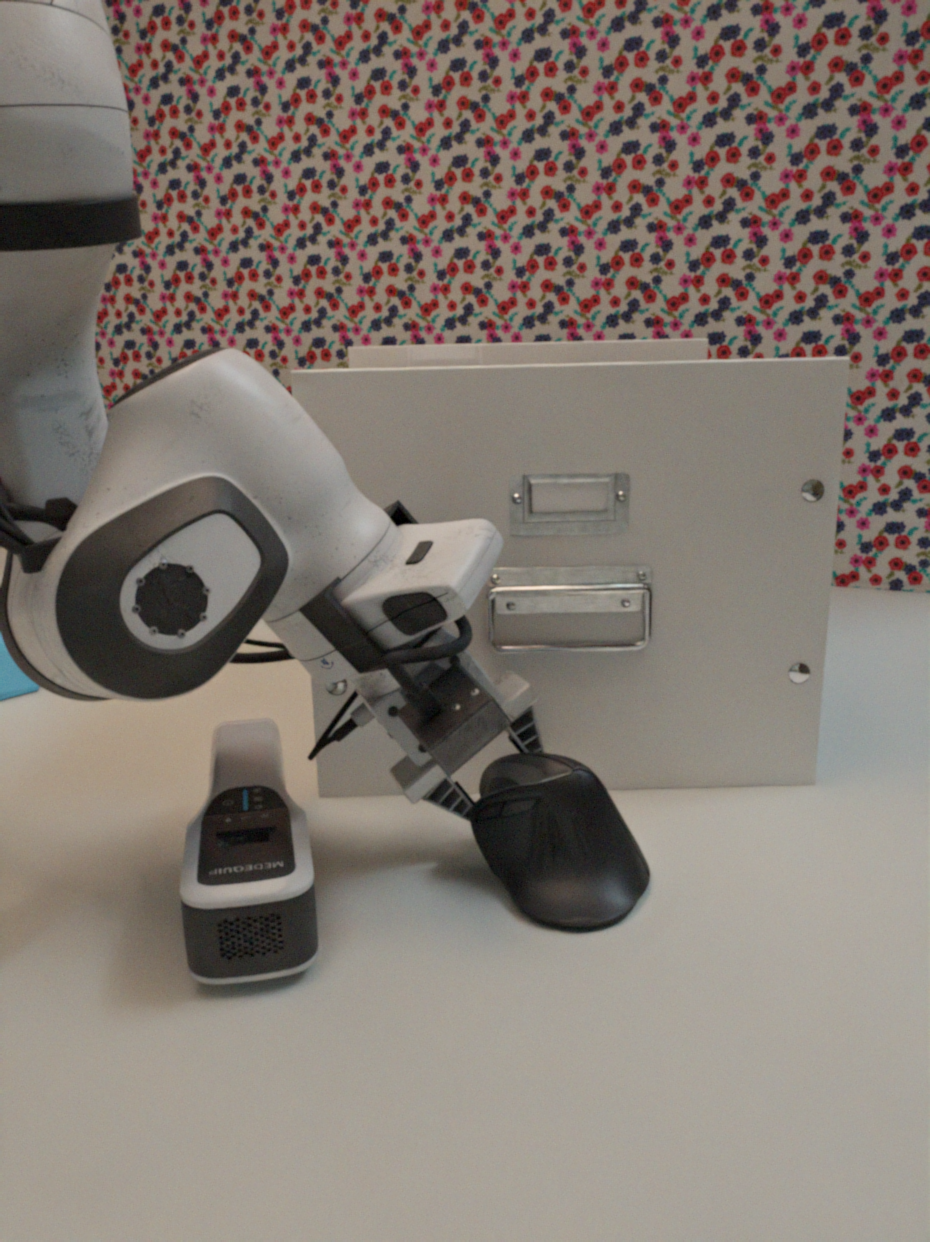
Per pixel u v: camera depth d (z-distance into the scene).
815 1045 0.464
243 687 0.927
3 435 0.557
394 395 0.637
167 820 0.686
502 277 1.261
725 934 0.548
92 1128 0.427
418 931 0.557
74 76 0.459
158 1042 0.476
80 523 0.485
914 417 1.129
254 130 1.333
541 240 1.231
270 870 0.509
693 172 1.148
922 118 1.053
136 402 0.497
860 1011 0.486
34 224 0.471
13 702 0.903
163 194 1.408
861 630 1.046
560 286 1.237
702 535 0.664
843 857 0.621
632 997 0.500
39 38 0.449
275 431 0.514
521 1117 0.427
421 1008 0.495
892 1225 0.373
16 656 0.573
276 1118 0.430
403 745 0.583
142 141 1.399
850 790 0.705
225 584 0.487
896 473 1.151
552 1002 0.497
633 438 0.646
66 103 0.457
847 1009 0.488
